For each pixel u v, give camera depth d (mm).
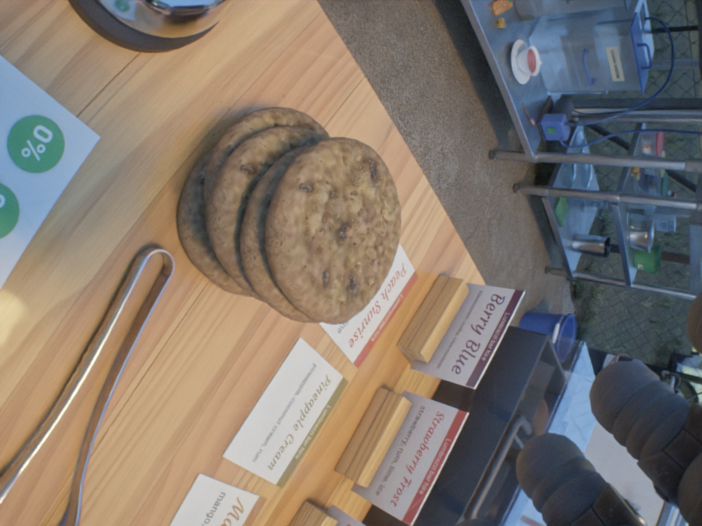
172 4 176
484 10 1378
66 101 188
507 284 2141
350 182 216
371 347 352
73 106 190
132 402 231
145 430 237
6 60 167
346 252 221
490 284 2027
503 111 1915
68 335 204
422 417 349
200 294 251
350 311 231
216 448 271
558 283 2598
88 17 181
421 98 1535
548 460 86
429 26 1513
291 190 194
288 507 319
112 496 227
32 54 174
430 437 335
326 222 209
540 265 2378
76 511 207
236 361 273
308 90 279
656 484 65
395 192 243
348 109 303
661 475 65
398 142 341
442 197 1691
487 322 362
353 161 216
